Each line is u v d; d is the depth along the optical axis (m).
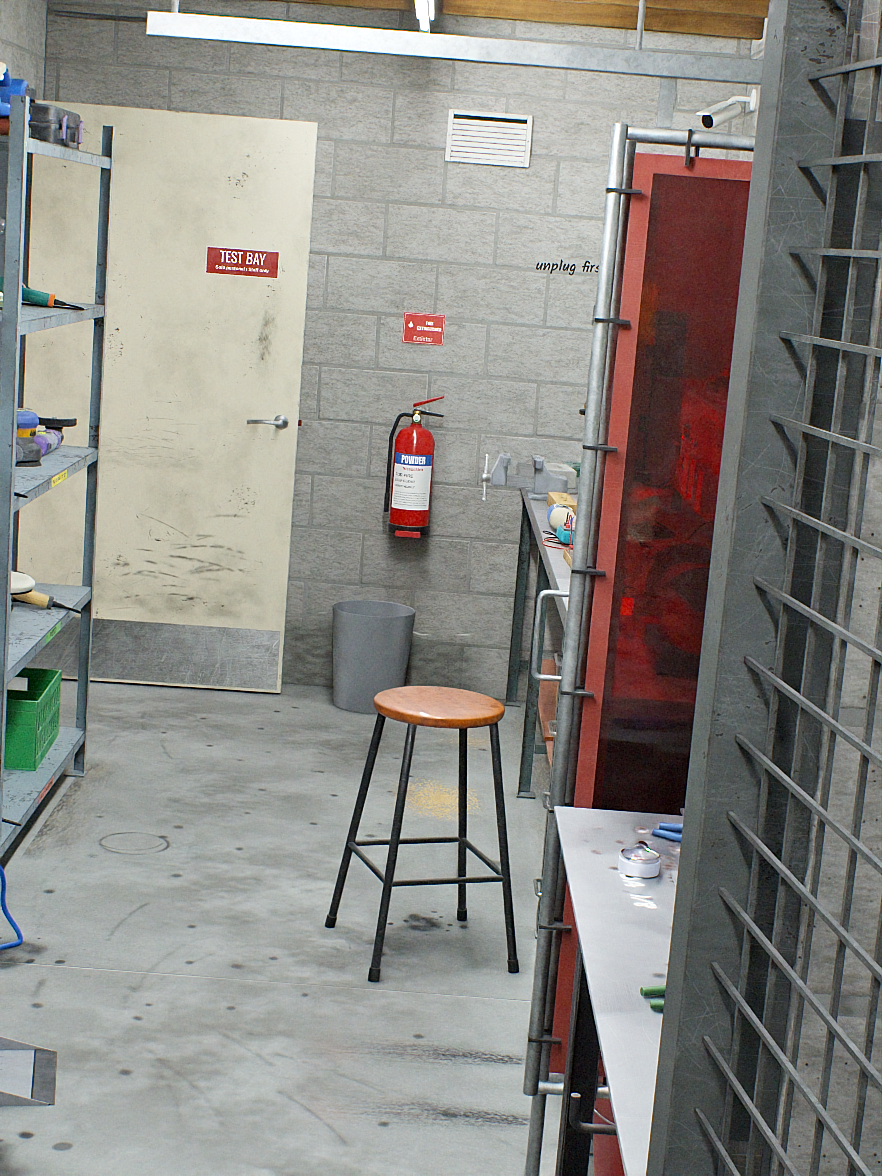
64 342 6.754
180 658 6.977
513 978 4.485
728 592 1.175
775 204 1.132
